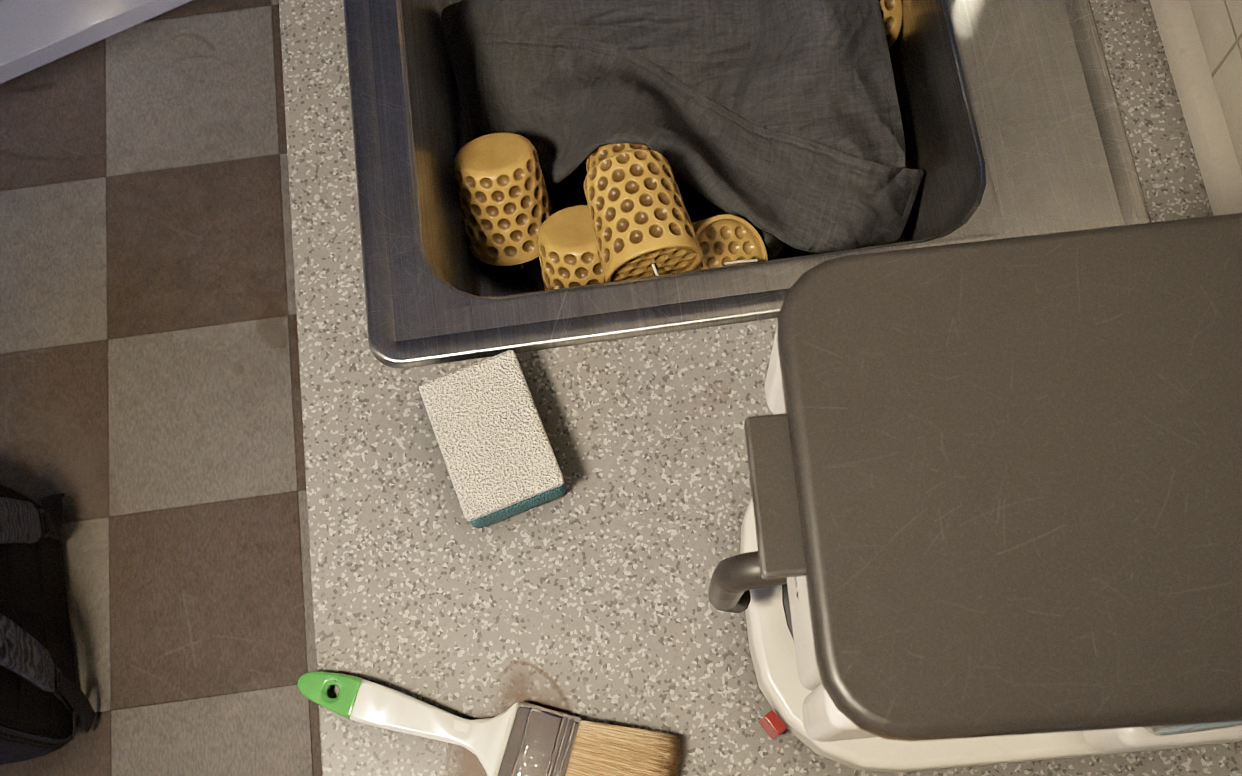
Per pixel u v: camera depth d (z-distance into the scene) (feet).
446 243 3.127
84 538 5.709
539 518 2.646
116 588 5.639
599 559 2.618
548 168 3.350
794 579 1.812
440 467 2.684
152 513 5.737
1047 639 1.493
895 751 2.353
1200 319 1.607
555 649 2.565
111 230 6.161
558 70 3.395
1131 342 1.600
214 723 5.454
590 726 2.472
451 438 2.579
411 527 2.647
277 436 5.831
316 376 2.751
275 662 5.526
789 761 2.490
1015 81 2.917
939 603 1.508
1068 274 1.629
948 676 1.483
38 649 4.881
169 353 5.964
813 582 1.527
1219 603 1.501
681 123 3.319
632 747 2.458
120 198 6.211
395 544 2.637
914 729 1.469
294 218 2.864
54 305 6.051
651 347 2.753
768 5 3.279
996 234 2.805
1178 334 1.601
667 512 2.644
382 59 2.973
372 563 2.626
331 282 2.816
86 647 5.564
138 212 6.187
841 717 1.571
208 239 6.135
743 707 2.523
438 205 3.101
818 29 3.161
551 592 2.600
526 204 3.224
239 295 6.044
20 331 6.015
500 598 2.599
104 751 5.430
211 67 6.419
